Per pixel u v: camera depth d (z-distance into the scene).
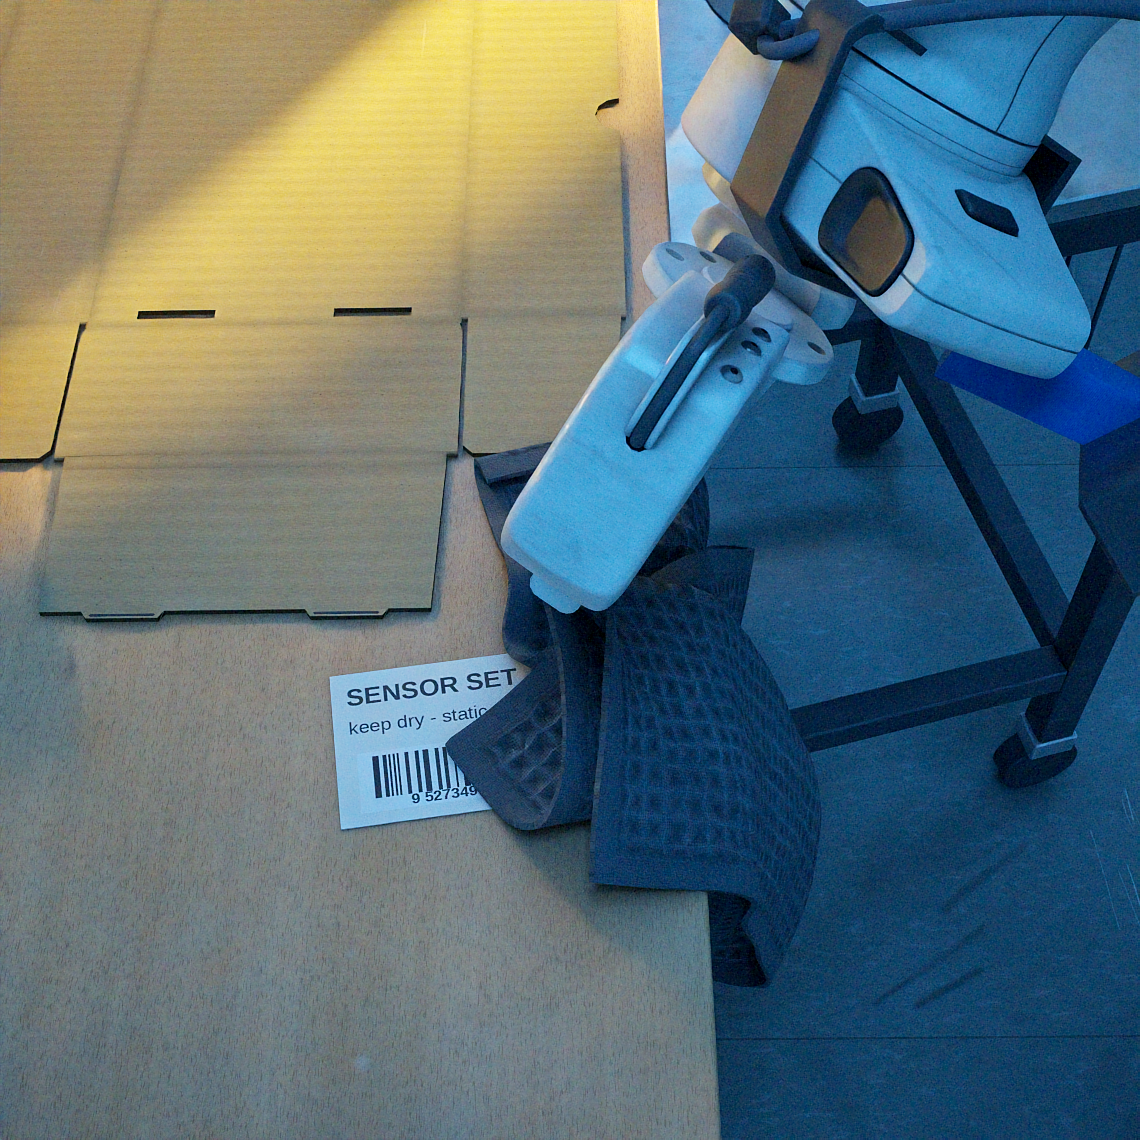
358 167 0.741
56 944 0.534
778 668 1.601
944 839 1.495
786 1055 1.383
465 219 0.721
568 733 0.532
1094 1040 1.387
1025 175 0.461
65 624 0.605
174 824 0.558
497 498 0.632
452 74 0.777
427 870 0.547
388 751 0.572
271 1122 0.500
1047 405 0.467
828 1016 1.402
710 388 0.413
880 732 1.349
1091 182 0.905
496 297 0.693
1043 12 0.390
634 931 0.533
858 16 0.404
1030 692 1.364
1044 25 0.416
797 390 1.805
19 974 0.528
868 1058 1.381
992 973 1.422
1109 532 0.425
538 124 0.755
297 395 0.663
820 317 0.521
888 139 0.416
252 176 0.738
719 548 0.674
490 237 0.714
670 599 0.579
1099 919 1.448
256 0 0.811
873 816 1.509
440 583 0.613
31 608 0.610
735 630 0.607
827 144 0.423
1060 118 0.936
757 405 1.794
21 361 0.676
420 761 0.570
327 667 0.593
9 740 0.578
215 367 0.673
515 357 0.673
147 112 0.765
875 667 1.600
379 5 0.808
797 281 0.518
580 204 0.724
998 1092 1.363
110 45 0.793
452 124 0.756
